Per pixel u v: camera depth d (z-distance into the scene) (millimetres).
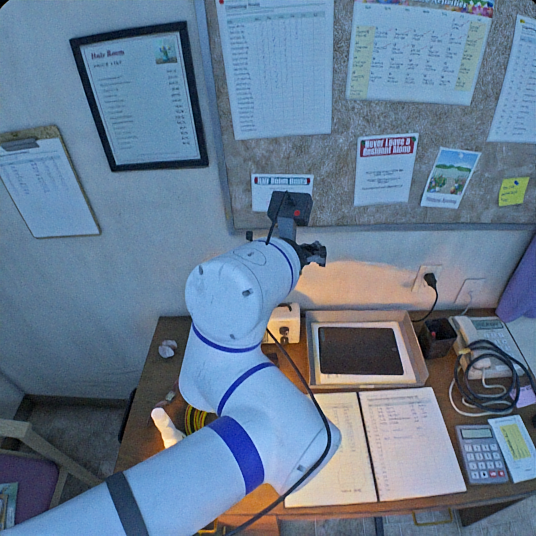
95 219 877
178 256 978
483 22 545
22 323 1218
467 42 575
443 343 930
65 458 1144
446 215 857
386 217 866
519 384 873
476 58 594
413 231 907
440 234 913
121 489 267
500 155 735
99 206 859
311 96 662
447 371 953
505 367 905
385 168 770
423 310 1130
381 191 812
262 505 726
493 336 985
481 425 811
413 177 785
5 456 1091
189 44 596
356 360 979
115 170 773
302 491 735
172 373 993
